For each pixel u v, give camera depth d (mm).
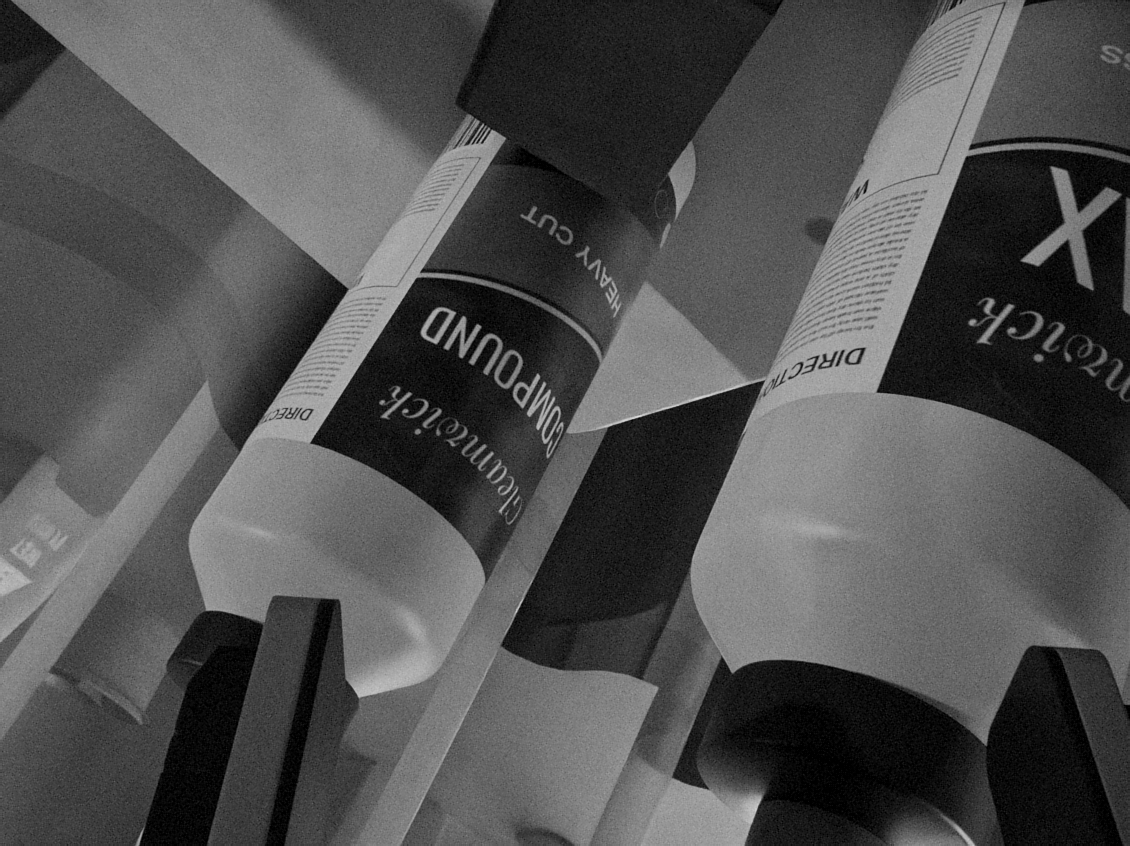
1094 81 211
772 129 341
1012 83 214
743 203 368
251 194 473
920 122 221
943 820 163
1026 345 183
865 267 203
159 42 424
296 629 134
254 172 461
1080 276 191
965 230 197
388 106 401
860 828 169
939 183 206
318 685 129
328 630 134
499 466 292
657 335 435
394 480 275
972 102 215
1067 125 206
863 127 328
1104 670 137
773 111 336
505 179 318
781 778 171
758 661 180
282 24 391
